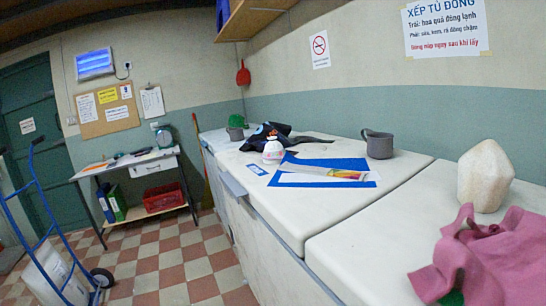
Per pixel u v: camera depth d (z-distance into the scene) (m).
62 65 1.400
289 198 0.451
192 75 1.996
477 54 0.361
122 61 1.672
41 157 1.573
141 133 1.912
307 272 0.328
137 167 1.515
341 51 0.876
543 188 0.212
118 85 1.702
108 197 1.617
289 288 0.437
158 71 1.846
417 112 0.619
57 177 1.696
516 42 0.249
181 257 1.440
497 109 0.350
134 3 1.505
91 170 1.458
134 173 1.514
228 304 1.011
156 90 1.868
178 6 1.707
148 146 1.934
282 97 1.504
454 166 0.431
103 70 1.548
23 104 1.351
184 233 1.753
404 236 0.263
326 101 1.081
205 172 2.118
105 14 1.431
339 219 0.355
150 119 1.921
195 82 2.026
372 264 0.233
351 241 0.286
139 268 1.319
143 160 1.513
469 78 0.409
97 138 1.727
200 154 2.218
